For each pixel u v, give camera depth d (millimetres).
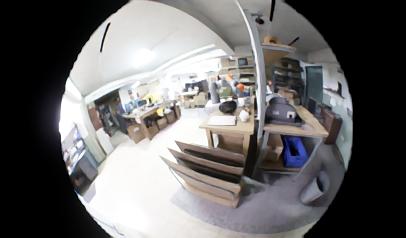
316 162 697
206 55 3417
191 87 4691
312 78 1511
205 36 1325
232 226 537
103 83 1698
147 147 2152
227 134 974
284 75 2651
